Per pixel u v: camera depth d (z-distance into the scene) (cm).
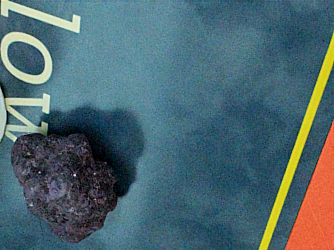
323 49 33.6
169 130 39.5
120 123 40.5
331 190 37.9
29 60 40.5
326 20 32.8
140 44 37.2
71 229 40.8
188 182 41.1
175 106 38.5
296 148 37.1
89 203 39.3
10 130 44.1
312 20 33.0
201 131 38.8
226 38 35.1
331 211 38.7
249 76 35.8
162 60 37.2
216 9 34.5
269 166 38.4
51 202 39.4
